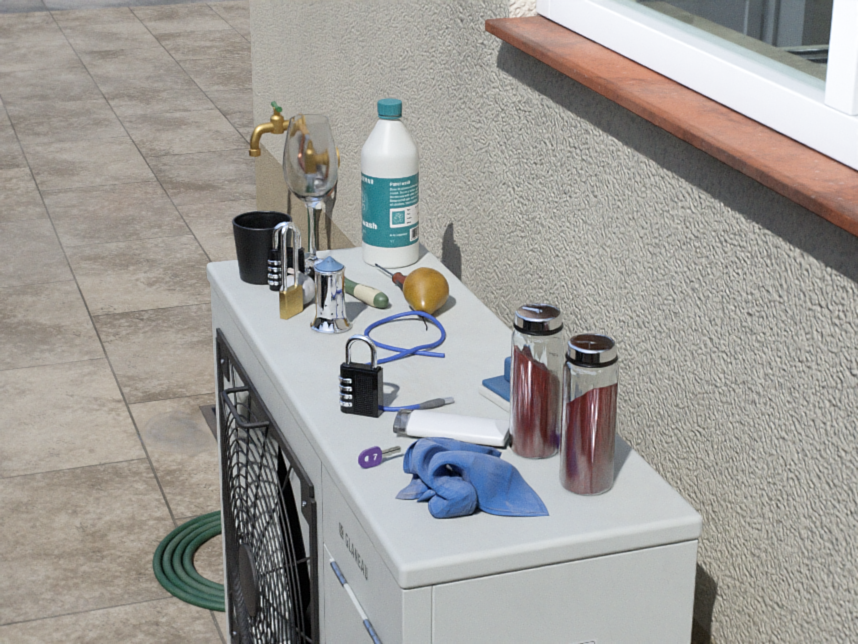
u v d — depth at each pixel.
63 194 5.463
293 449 2.070
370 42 3.056
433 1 2.691
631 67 2.085
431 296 2.257
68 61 7.292
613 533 1.721
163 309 4.495
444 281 2.278
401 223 2.437
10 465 3.614
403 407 1.985
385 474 1.836
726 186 1.825
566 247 2.279
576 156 2.210
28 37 7.754
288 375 2.090
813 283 1.675
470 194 2.629
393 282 2.386
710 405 1.922
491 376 2.091
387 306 2.317
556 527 1.725
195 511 3.424
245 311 2.296
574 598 1.737
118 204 5.366
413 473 1.794
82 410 3.883
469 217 2.646
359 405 1.973
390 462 1.863
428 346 2.160
